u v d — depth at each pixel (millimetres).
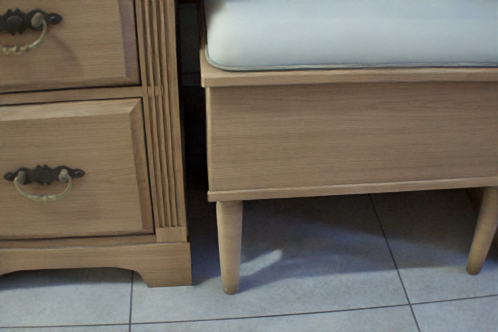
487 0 825
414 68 770
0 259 947
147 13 750
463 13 782
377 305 985
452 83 794
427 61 771
